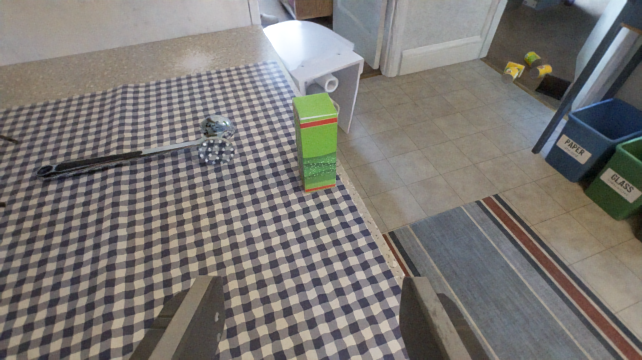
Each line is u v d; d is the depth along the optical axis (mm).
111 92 529
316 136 322
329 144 335
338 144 1780
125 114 485
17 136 459
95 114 492
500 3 2111
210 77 559
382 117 1936
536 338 1106
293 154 430
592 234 1383
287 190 387
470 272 1269
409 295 102
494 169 1643
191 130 465
